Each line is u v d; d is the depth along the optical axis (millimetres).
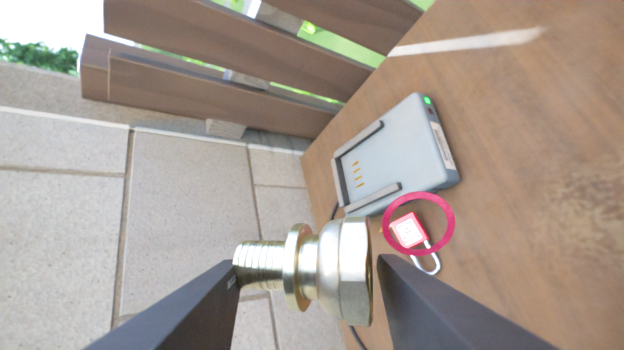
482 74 369
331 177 621
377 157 451
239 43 474
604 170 268
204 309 79
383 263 112
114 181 521
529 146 320
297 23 488
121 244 480
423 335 73
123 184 526
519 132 329
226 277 101
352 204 475
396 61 492
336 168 510
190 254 521
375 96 528
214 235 562
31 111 507
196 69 643
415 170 390
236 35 461
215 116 606
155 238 504
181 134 641
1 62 523
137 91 510
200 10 416
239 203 627
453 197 389
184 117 670
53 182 472
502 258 334
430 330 68
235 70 518
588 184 277
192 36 446
